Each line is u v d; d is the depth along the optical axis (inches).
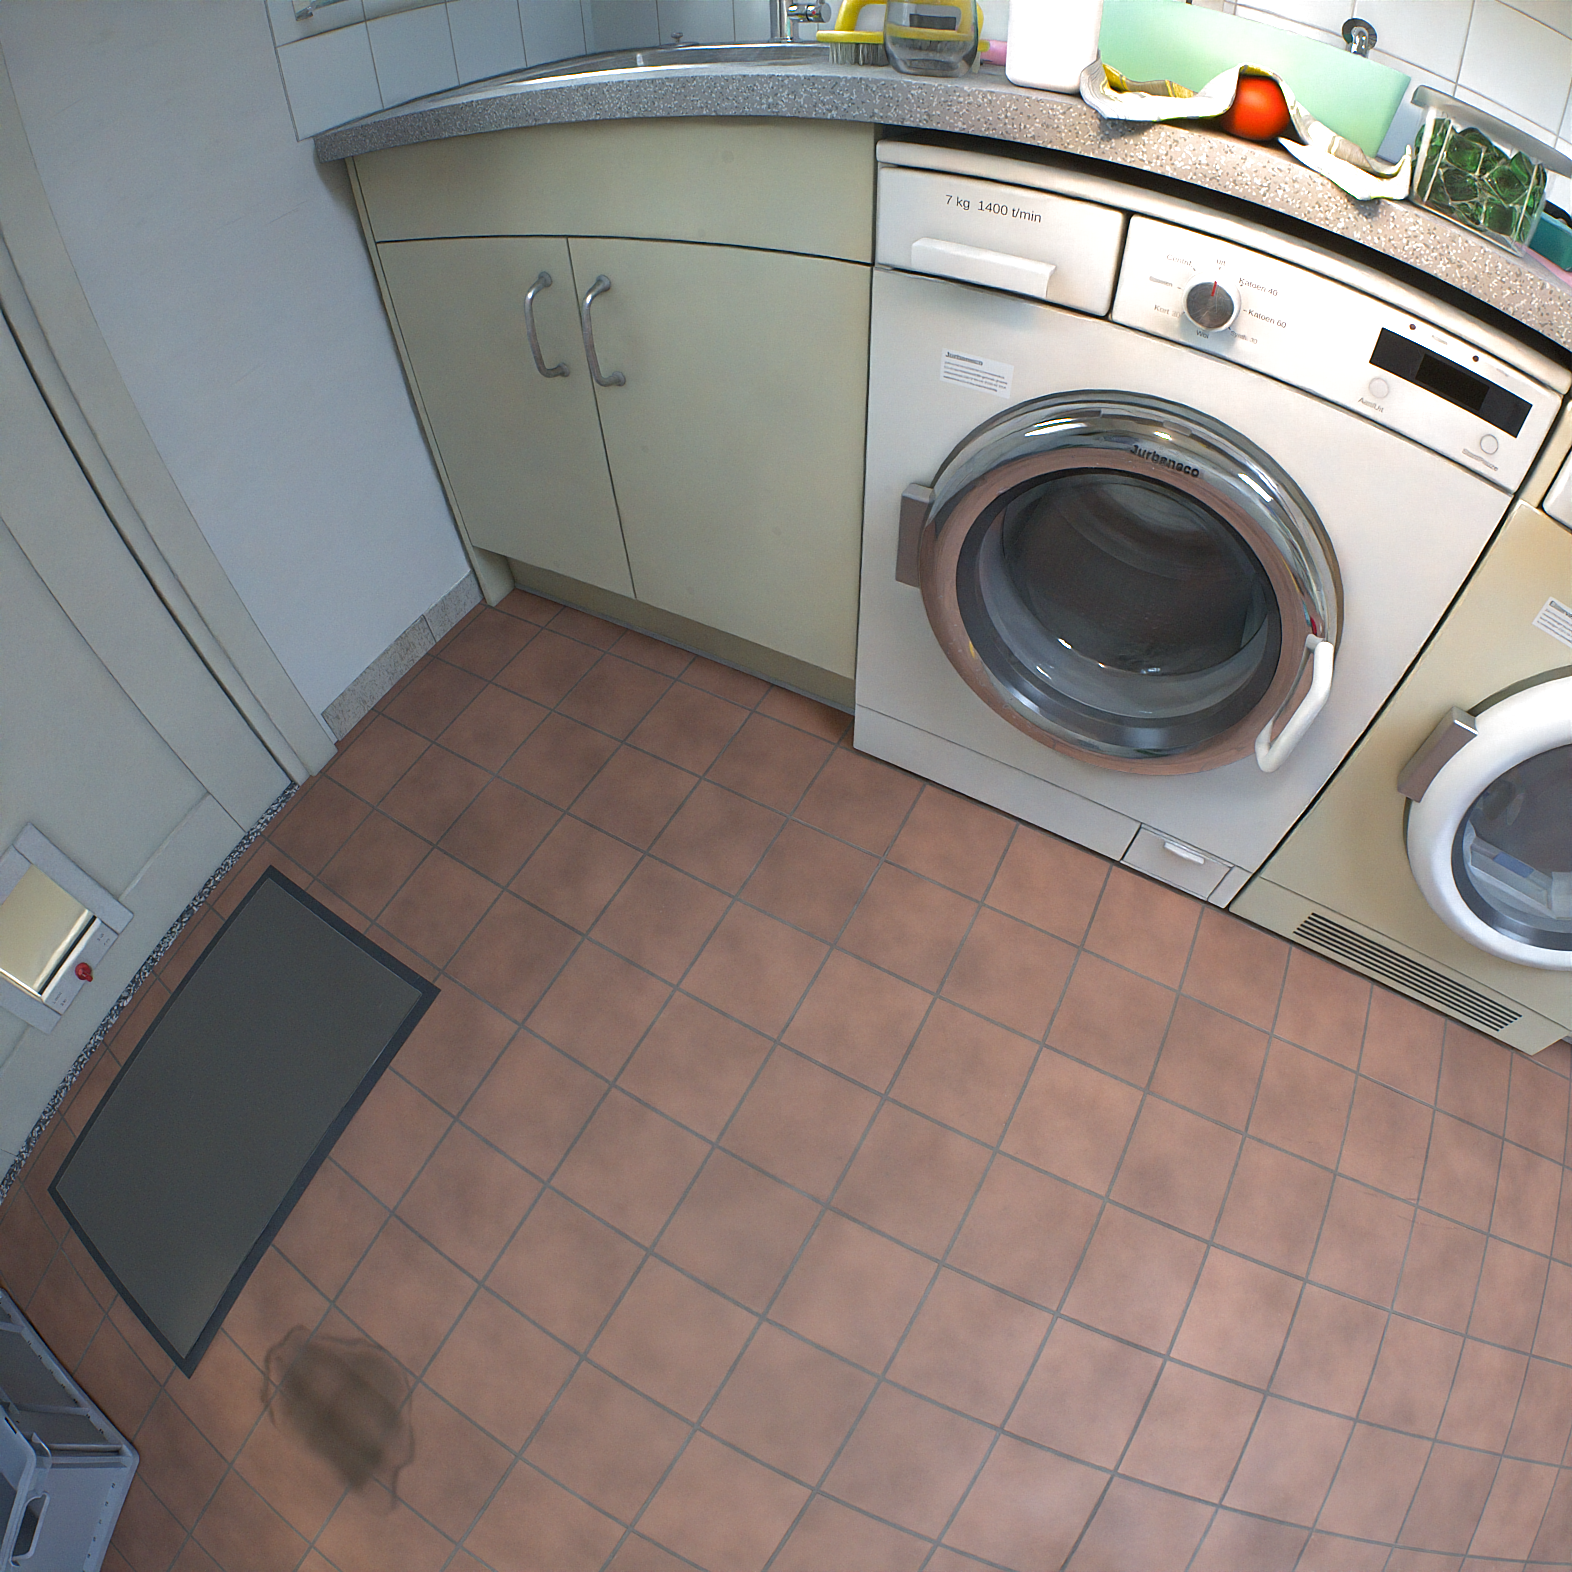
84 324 22.29
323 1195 33.87
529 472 43.24
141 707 35.26
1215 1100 36.20
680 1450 28.08
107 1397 25.73
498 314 34.49
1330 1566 21.89
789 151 22.52
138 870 38.72
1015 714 36.33
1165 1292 31.18
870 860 44.48
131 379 26.60
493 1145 35.82
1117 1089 36.88
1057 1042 38.40
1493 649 22.31
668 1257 33.06
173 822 40.29
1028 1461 27.33
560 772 48.25
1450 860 28.24
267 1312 30.15
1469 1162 32.59
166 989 39.83
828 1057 38.36
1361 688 27.11
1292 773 32.17
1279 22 21.85
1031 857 44.38
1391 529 21.93
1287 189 15.16
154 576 32.59
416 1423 27.96
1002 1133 35.99
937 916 42.49
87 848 34.79
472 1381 29.37
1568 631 19.74
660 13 34.83
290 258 30.92
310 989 39.94
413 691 52.57
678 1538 25.71
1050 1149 35.43
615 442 38.30
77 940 35.69
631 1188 34.83
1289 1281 30.70
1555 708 20.78
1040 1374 29.58
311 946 41.43
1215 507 23.87
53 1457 18.51
